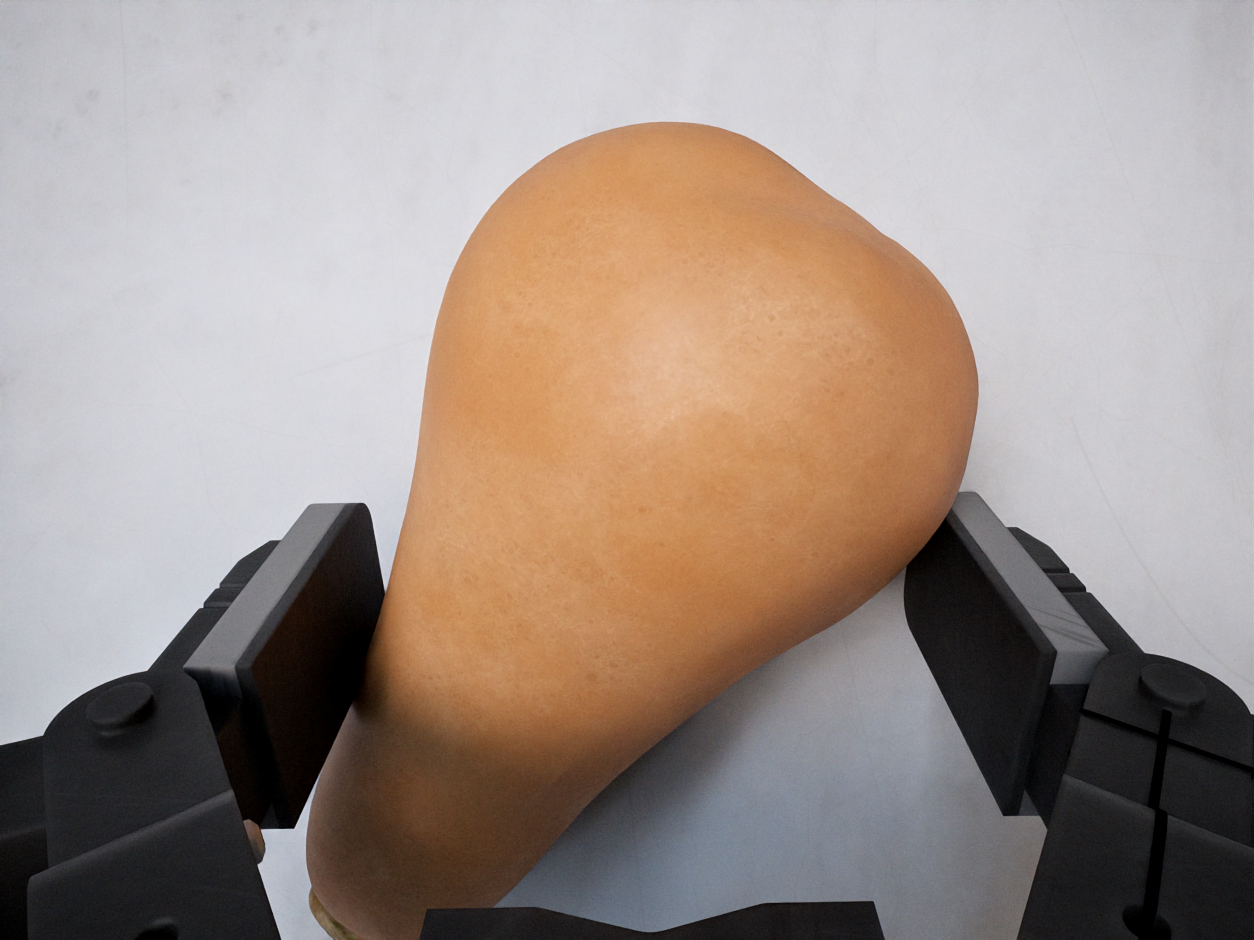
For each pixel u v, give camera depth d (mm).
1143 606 130
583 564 81
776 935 54
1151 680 71
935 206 144
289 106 157
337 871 104
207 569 142
